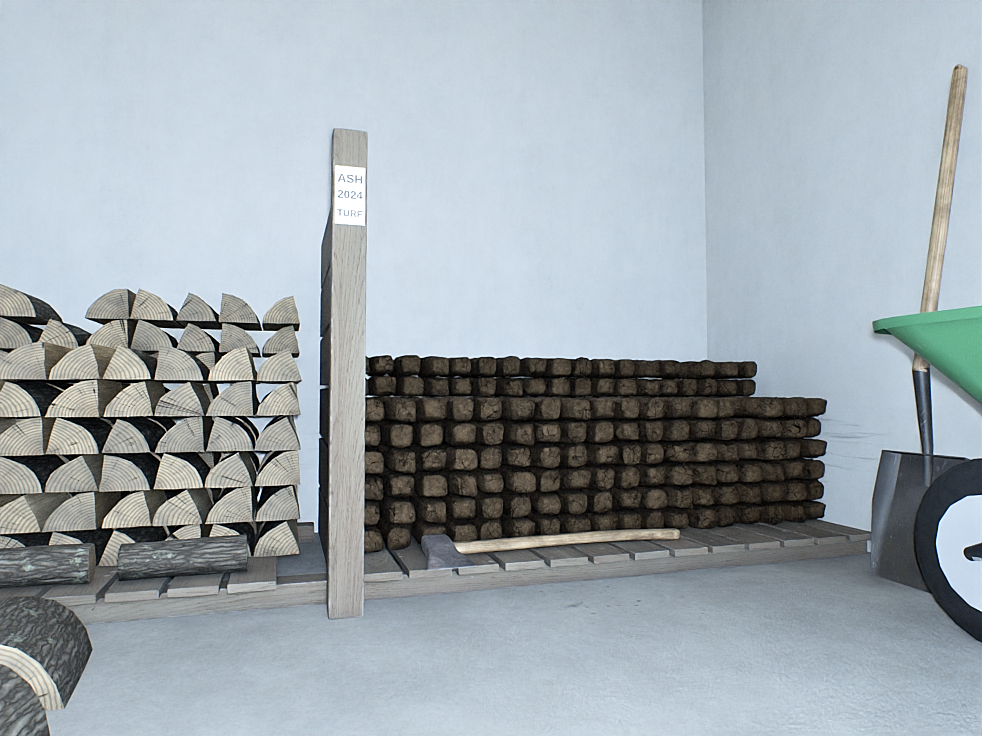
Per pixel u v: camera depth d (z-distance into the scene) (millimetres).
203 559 1407
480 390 2060
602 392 2185
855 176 2002
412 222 2357
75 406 1495
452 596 1514
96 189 2061
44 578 1321
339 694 1015
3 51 1998
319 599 1451
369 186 2317
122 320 1788
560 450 1794
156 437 1643
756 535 1842
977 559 1159
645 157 2650
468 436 1714
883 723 921
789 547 1826
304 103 2261
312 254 2250
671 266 2666
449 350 2381
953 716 939
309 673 1091
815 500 2138
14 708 829
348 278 1387
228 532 1584
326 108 2282
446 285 2386
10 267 1984
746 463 1981
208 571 1421
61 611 1149
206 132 2164
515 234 2472
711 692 1022
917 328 1047
